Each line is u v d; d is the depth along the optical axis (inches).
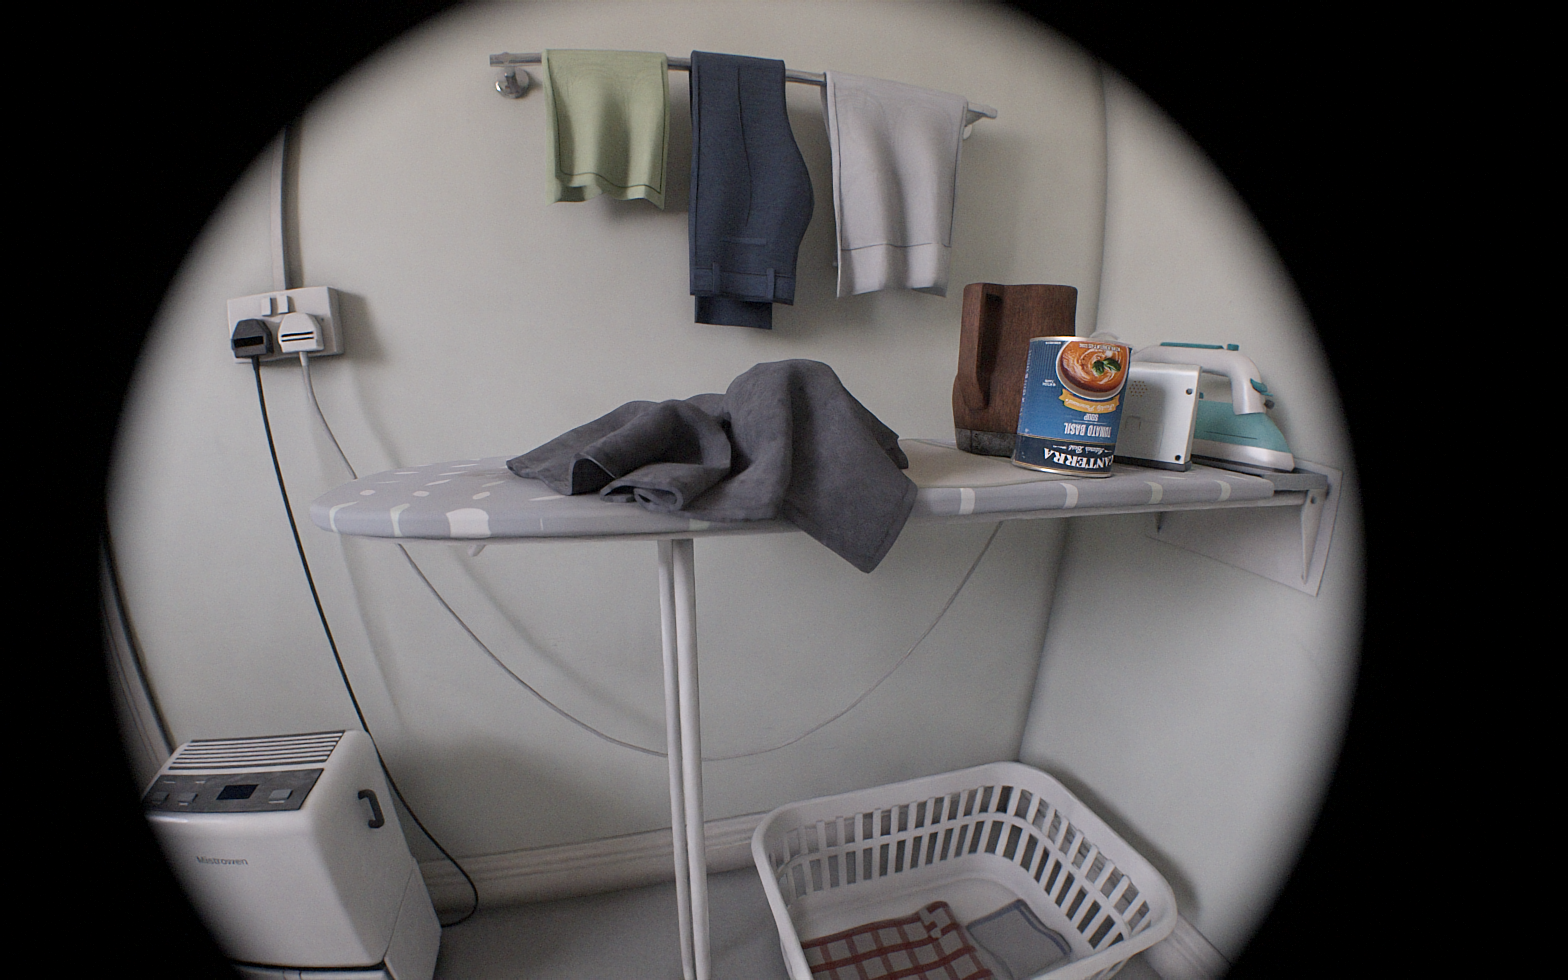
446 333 28.09
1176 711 33.11
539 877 40.34
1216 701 30.27
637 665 37.07
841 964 35.72
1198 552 30.91
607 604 35.17
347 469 27.48
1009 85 29.84
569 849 40.55
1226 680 29.59
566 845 40.51
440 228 26.33
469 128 25.00
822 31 26.85
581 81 22.98
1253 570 27.50
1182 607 32.41
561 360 29.92
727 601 37.05
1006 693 45.90
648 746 39.38
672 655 26.15
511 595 33.56
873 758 44.72
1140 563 35.35
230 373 25.87
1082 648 41.01
